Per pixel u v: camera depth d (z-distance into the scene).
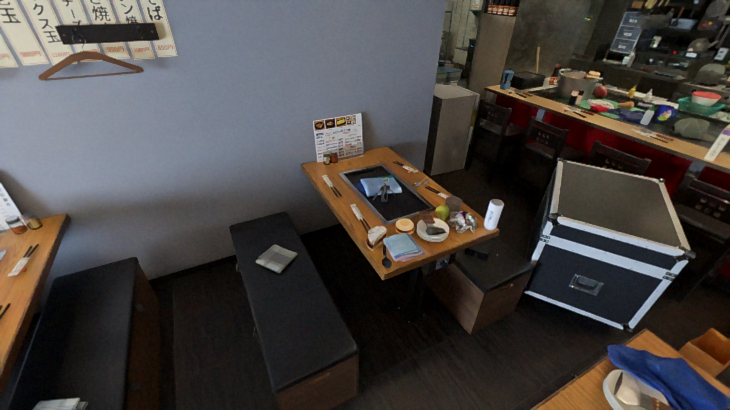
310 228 2.638
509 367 1.799
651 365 1.045
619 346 1.148
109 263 1.838
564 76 3.083
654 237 1.591
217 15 1.628
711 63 4.017
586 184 2.008
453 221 1.685
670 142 2.268
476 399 1.659
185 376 1.738
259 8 1.694
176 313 2.066
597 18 4.976
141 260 2.118
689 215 2.083
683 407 0.971
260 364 1.797
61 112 1.547
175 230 2.118
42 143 1.575
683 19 4.003
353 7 1.905
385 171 2.226
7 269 1.423
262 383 1.712
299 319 1.543
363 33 2.011
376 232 1.569
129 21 1.489
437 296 2.187
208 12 1.606
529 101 3.028
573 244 1.739
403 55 2.214
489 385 1.717
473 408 1.623
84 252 1.928
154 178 1.892
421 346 1.897
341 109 2.211
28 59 1.404
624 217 1.726
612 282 1.738
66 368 1.336
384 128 2.458
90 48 1.476
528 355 1.859
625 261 1.648
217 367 1.780
